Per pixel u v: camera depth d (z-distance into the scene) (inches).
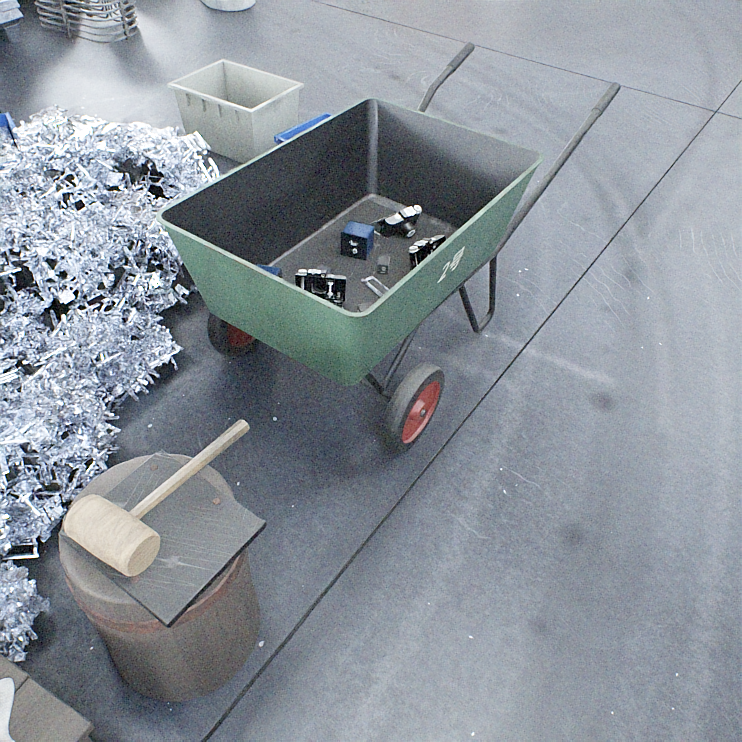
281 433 67.55
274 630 53.25
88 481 61.00
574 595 56.26
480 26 156.23
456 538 59.72
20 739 36.89
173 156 78.76
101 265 65.40
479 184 70.60
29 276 68.45
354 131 72.99
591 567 58.16
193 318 79.53
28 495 53.75
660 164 111.09
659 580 57.52
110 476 44.26
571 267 89.55
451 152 70.85
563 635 53.79
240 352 74.21
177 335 77.33
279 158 64.88
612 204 101.46
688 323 82.12
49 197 70.40
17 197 72.58
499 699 50.14
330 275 63.20
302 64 136.15
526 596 56.05
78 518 38.21
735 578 57.90
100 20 136.10
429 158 72.64
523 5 168.51
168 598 37.78
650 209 100.82
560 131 118.53
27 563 56.57
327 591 55.95
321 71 133.92
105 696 49.31
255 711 48.94
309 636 53.01
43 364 62.13
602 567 58.20
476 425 69.22
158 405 69.63
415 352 76.71
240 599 45.72
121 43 140.78
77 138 65.07
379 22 155.73
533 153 65.88
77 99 120.83
